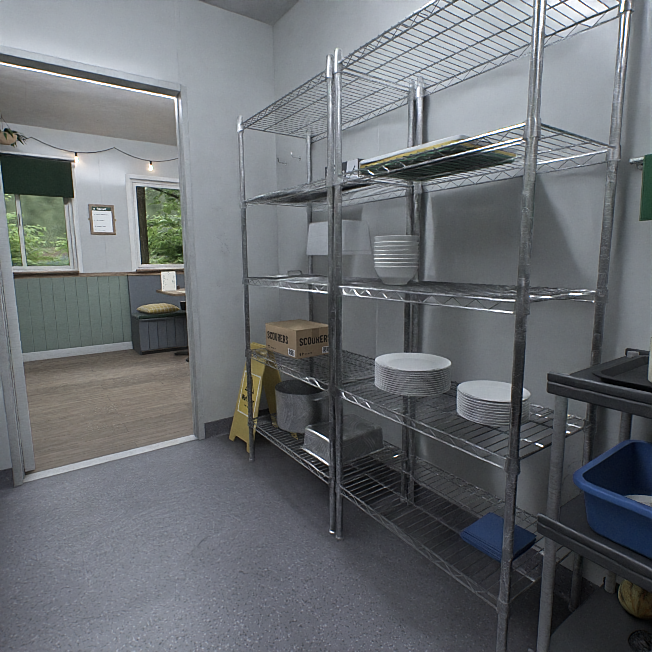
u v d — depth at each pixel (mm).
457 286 1404
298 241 2531
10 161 4315
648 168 1036
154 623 1289
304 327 2063
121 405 3213
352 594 1393
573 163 1241
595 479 967
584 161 1217
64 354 4830
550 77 1273
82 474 2186
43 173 4481
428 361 1570
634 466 1088
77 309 4855
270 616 1310
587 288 1240
